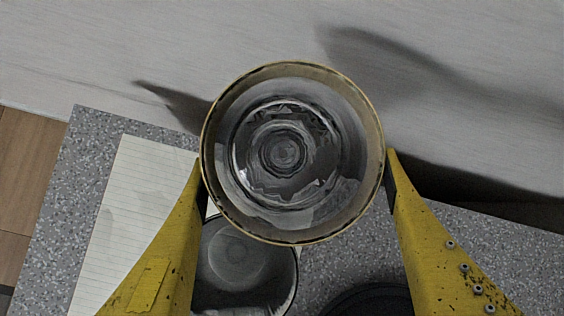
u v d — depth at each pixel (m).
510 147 0.390
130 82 0.539
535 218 0.641
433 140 0.437
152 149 0.464
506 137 0.364
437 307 0.147
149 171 0.462
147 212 0.458
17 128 1.303
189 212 0.184
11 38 0.469
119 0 0.284
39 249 0.443
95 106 0.863
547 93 0.256
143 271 0.163
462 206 0.858
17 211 1.284
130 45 0.379
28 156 1.300
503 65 0.235
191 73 0.420
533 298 0.500
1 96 1.168
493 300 0.147
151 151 0.463
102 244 0.450
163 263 0.165
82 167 0.455
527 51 0.214
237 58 0.339
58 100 0.923
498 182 0.569
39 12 0.353
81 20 0.345
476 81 0.265
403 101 0.339
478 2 0.184
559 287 0.505
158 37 0.338
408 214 0.178
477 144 0.409
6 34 0.457
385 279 0.482
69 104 0.944
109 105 0.796
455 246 0.165
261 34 0.279
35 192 1.294
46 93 0.858
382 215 0.488
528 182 0.520
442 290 0.151
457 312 0.145
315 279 0.473
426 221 0.174
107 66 0.484
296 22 0.248
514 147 0.387
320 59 0.296
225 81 0.417
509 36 0.204
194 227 0.186
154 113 0.750
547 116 0.293
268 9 0.241
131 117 0.890
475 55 0.232
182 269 0.166
